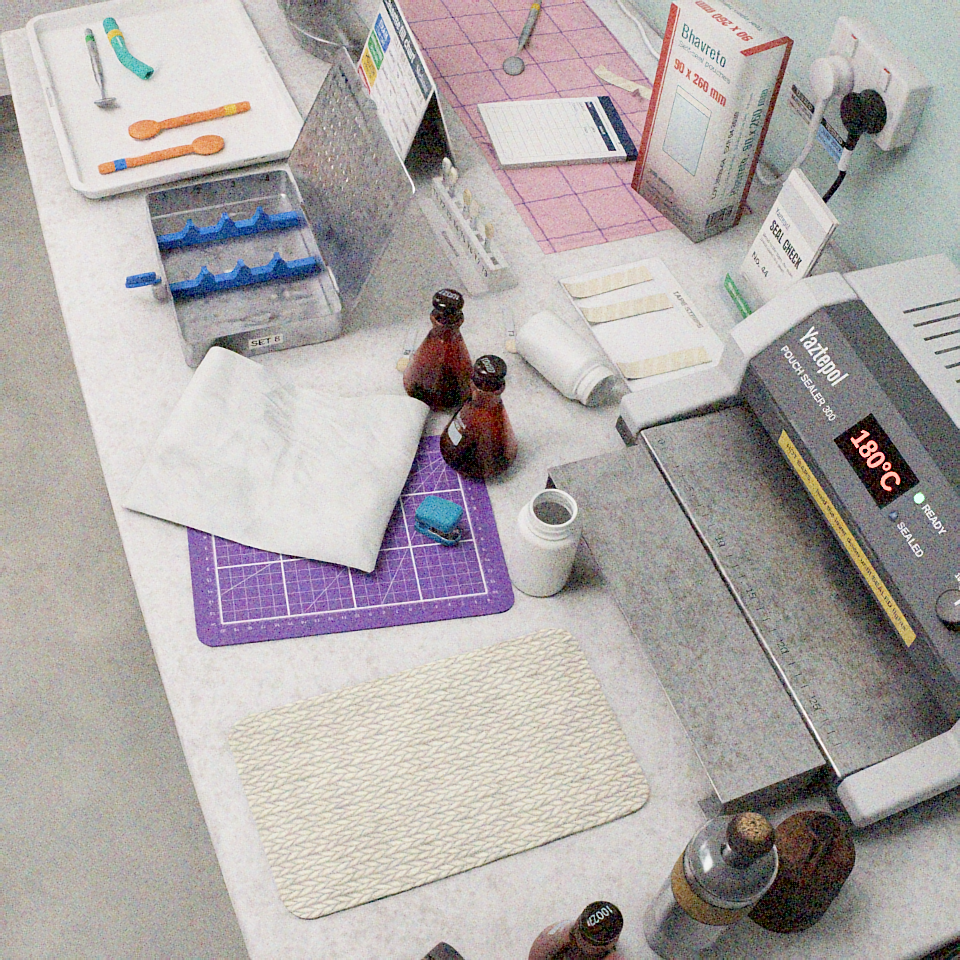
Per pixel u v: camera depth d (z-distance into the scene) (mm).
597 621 989
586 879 860
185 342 1087
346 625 966
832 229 1075
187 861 1732
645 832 885
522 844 870
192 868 1726
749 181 1239
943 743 875
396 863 854
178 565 988
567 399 1124
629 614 938
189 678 930
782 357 1012
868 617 952
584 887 857
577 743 920
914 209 1149
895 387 960
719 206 1240
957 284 1041
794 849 800
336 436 1068
